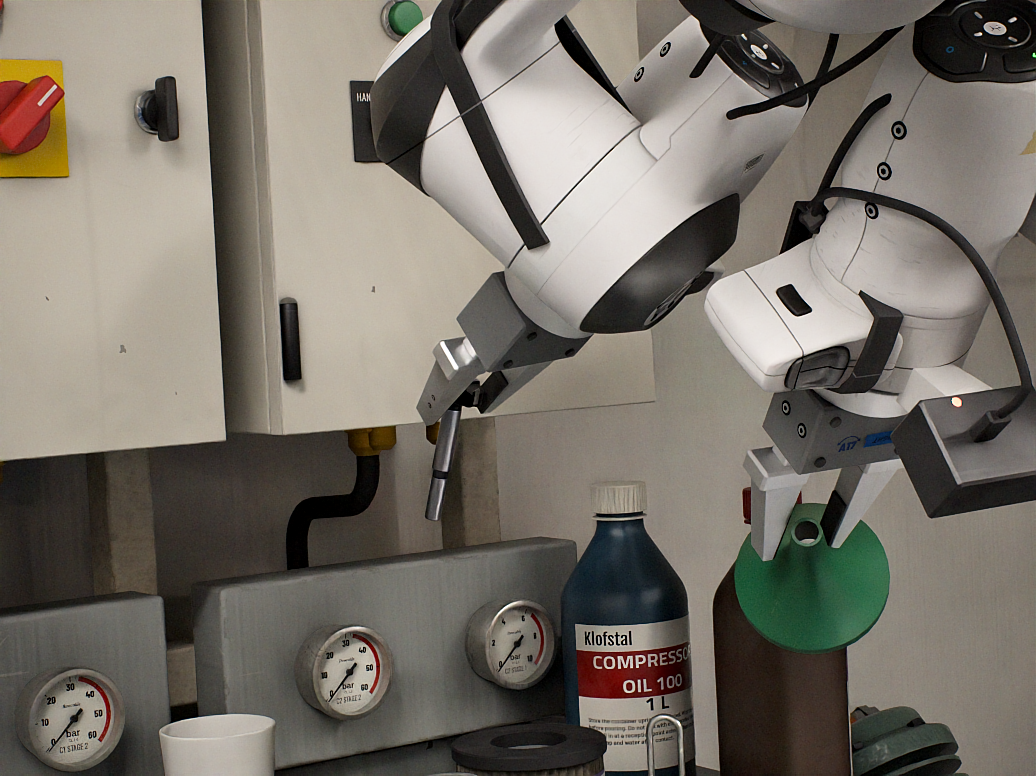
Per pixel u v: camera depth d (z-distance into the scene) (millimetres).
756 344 956
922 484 940
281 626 1409
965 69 890
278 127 1290
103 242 1224
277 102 1290
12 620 1299
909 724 1797
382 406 1336
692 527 1878
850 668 1994
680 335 1868
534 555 1530
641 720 1454
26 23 1195
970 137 895
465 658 1496
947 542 2070
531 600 1529
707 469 1888
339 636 1396
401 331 1344
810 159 1959
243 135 1312
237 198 1324
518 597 1522
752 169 1021
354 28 1322
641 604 1452
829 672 1374
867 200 927
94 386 1221
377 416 1334
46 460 1521
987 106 889
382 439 1430
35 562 1517
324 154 1310
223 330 1353
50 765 1279
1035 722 2147
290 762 1413
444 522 1626
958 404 940
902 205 916
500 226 977
